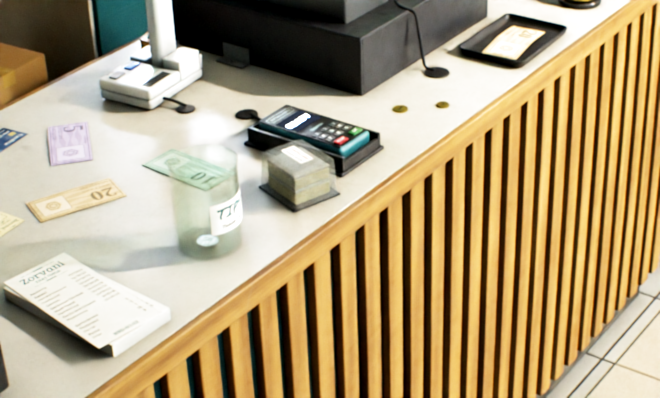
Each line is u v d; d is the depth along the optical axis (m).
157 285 1.720
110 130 2.109
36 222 1.868
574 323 2.795
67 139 2.083
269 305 1.810
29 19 3.937
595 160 2.643
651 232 3.046
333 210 1.870
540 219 2.486
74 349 1.603
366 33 2.146
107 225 1.855
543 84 2.272
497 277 2.435
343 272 1.947
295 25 2.203
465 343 2.382
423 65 2.260
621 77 2.624
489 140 2.227
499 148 2.255
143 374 1.583
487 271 2.359
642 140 2.846
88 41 3.810
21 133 2.111
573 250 2.697
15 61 3.754
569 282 2.702
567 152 2.523
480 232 2.287
